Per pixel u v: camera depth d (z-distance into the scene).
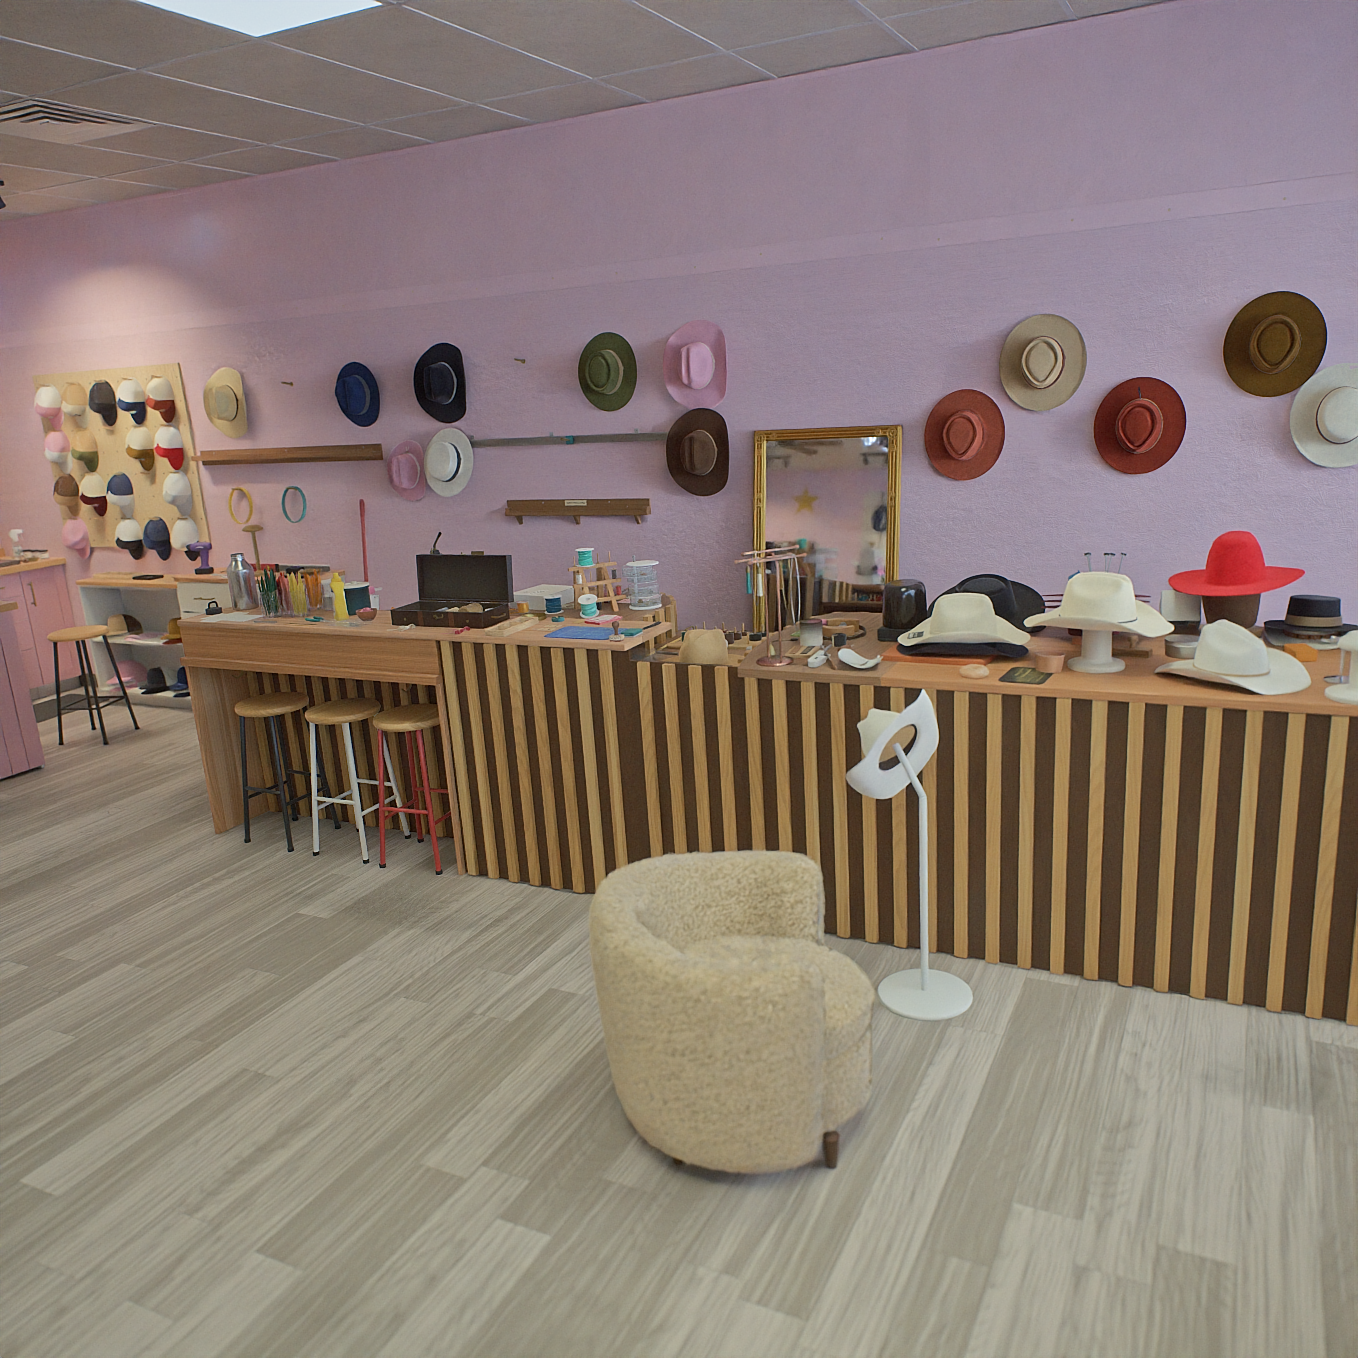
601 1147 2.859
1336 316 4.229
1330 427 4.208
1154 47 4.264
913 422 5.018
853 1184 2.674
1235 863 3.207
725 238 5.181
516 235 5.652
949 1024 3.292
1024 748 3.369
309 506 6.727
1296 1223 2.478
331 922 4.189
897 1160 2.745
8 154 5.450
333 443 6.522
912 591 3.895
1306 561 4.480
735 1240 2.525
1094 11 4.266
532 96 4.947
